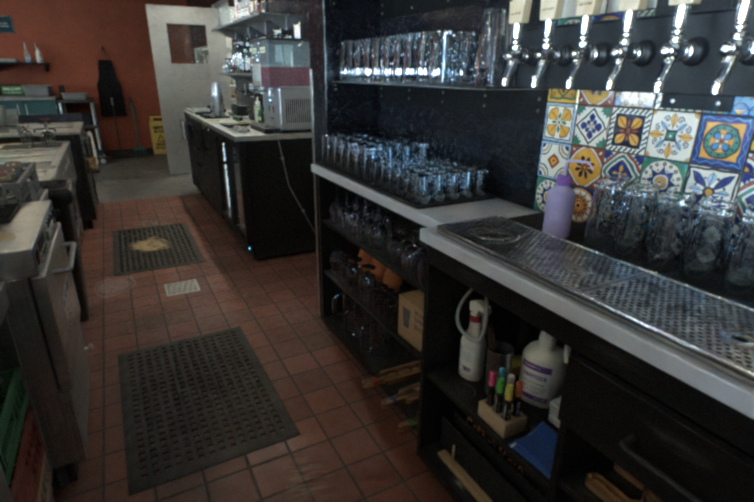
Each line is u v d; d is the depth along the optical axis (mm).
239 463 1704
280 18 3745
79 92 7223
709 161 1040
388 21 2099
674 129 1094
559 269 1004
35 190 2111
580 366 904
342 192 2336
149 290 3033
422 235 1318
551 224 1224
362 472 1671
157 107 7783
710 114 1027
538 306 1006
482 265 1109
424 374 1490
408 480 1641
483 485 1412
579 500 1007
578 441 1040
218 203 4253
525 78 1288
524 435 1234
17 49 6725
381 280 2297
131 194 5364
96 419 1910
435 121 1911
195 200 5147
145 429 1852
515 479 1353
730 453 688
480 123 1679
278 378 2178
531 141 1486
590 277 967
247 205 3336
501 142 1602
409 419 1742
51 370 1448
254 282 3165
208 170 4450
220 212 4236
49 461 1508
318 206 2474
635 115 1170
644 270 1004
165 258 3537
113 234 4048
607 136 1250
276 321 2675
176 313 2750
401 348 2228
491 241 1202
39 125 4264
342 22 2094
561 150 1383
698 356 719
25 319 1370
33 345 1402
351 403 2019
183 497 1565
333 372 2226
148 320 2669
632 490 1025
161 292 3008
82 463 1696
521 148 1527
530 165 1505
